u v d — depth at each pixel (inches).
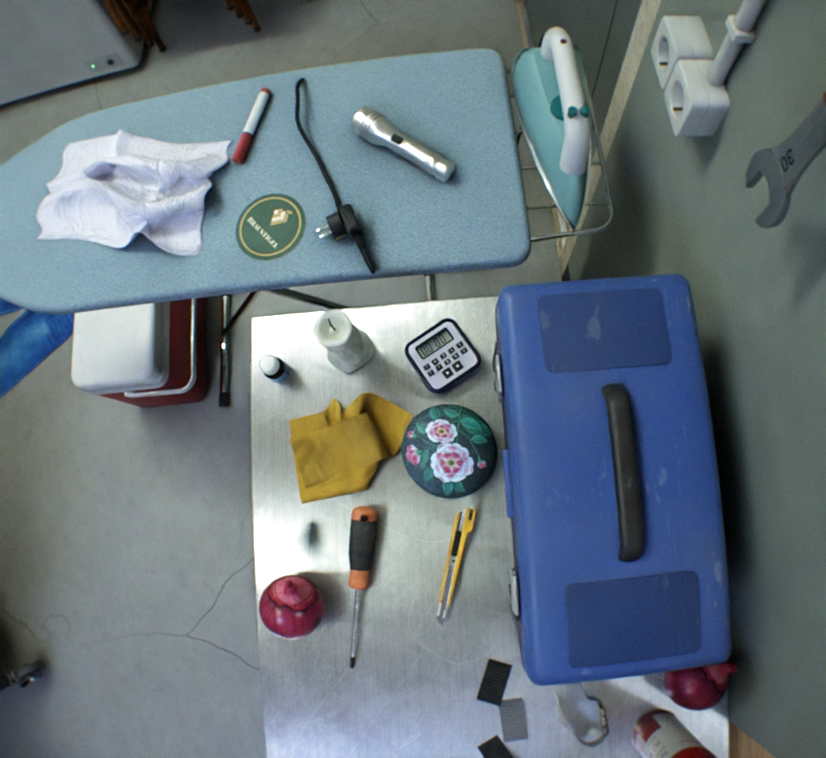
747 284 22.76
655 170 32.30
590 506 21.06
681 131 23.93
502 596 27.23
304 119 34.38
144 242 33.62
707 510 20.54
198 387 65.37
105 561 64.37
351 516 27.80
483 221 31.66
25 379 70.89
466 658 26.72
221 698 59.59
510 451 22.98
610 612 20.04
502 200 31.83
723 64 20.80
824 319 17.32
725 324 25.29
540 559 20.82
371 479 28.83
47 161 36.13
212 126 35.03
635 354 22.06
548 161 31.13
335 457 28.99
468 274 67.76
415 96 33.96
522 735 25.30
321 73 35.09
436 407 28.68
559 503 21.20
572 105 27.47
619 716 25.27
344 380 30.41
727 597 19.79
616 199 41.12
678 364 21.88
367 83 34.54
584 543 20.78
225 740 58.41
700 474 20.87
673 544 20.41
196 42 80.70
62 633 62.81
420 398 29.80
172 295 32.80
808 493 18.75
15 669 58.48
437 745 25.84
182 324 62.61
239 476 65.13
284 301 69.31
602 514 20.95
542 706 25.80
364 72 34.77
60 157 36.05
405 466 28.33
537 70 31.05
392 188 32.66
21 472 68.02
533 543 20.98
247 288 32.53
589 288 22.91
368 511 27.64
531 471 21.57
